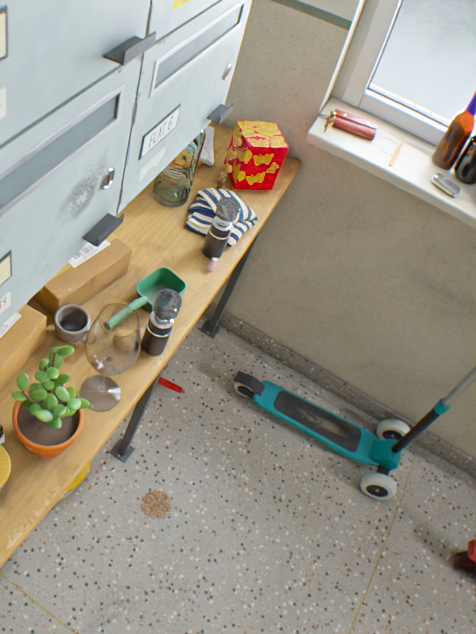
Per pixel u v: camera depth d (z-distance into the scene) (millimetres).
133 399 888
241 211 1156
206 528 1409
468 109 1031
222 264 1108
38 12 359
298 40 1203
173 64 604
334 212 1384
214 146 1401
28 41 366
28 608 1251
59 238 571
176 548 1370
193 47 630
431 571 1249
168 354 953
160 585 1295
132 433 1450
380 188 1253
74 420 782
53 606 1256
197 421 1661
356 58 1240
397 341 1440
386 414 1591
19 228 488
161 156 715
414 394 1484
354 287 1459
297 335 1711
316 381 1742
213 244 1087
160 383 1710
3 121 389
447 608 1175
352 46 1231
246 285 1751
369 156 1155
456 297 1235
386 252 1329
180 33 573
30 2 347
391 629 1150
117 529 1415
